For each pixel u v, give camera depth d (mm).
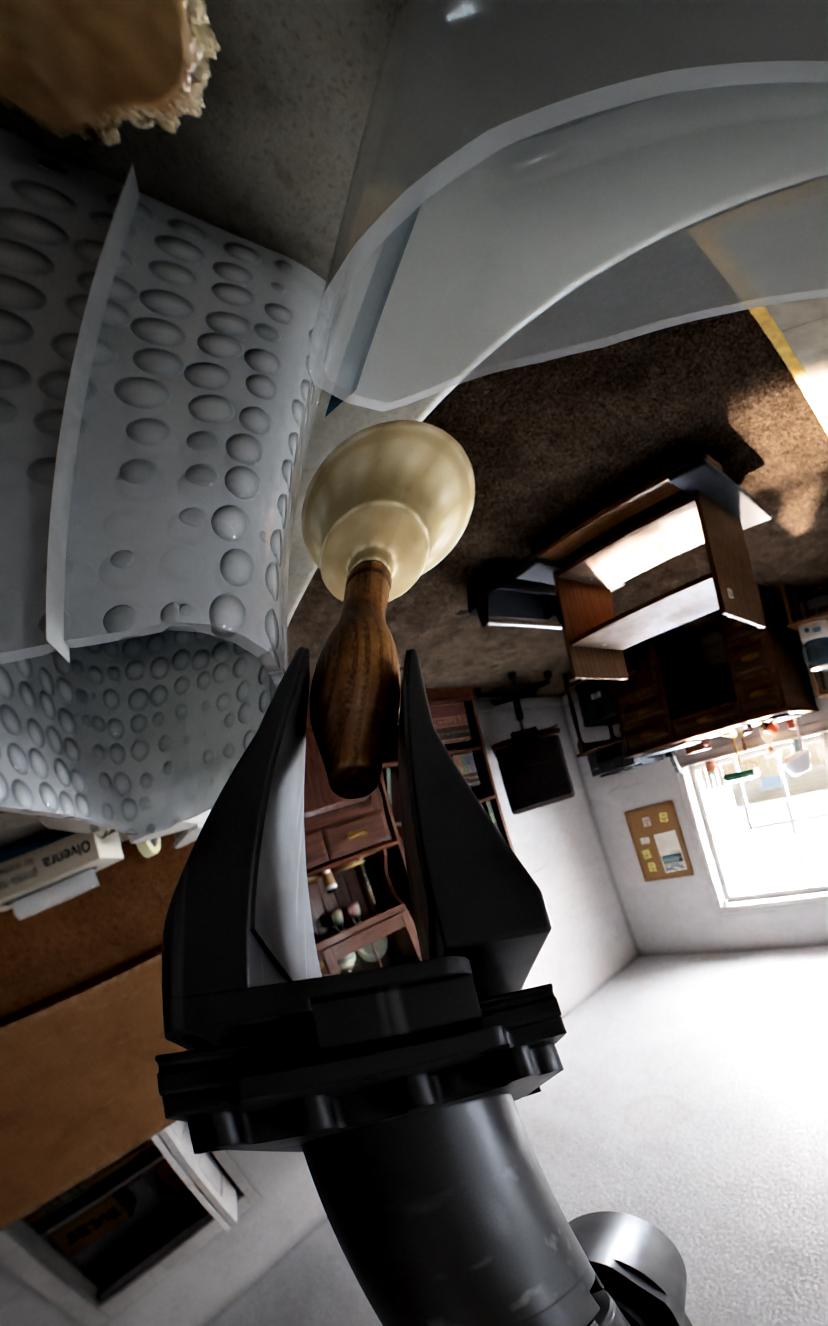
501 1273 53
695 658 3023
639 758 3086
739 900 3729
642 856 3770
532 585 1362
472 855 74
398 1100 55
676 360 633
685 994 3216
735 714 2565
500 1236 59
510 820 2996
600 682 2947
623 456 951
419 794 71
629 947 4034
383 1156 52
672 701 2717
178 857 299
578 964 3433
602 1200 1498
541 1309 54
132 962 191
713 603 1353
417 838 68
